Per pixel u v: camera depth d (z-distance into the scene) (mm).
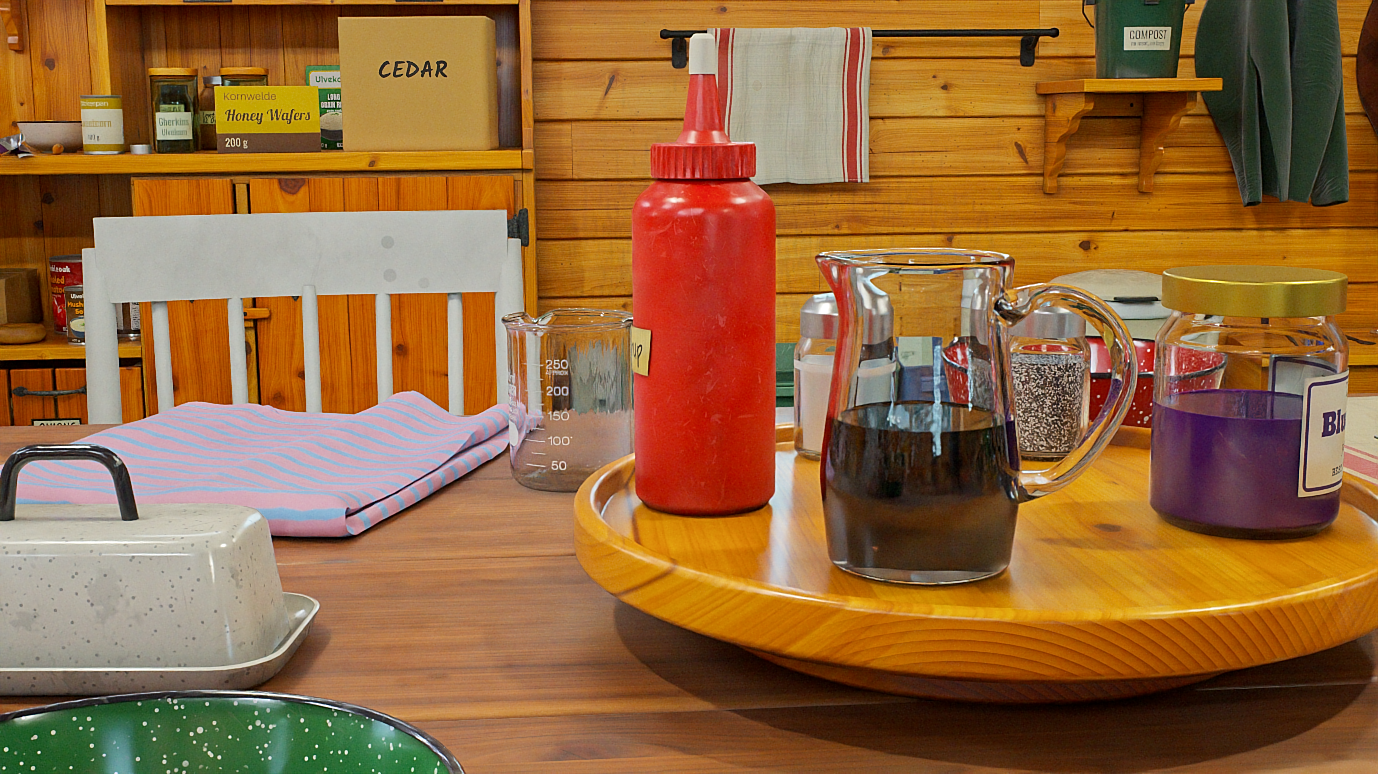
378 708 558
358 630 643
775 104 3422
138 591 572
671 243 634
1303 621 513
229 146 2974
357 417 981
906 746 522
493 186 3013
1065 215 3602
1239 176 3522
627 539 585
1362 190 3654
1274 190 3504
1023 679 498
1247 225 3643
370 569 730
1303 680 579
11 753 381
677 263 635
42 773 383
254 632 587
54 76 3344
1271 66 3388
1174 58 3294
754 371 648
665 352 643
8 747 380
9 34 3292
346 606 675
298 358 3034
